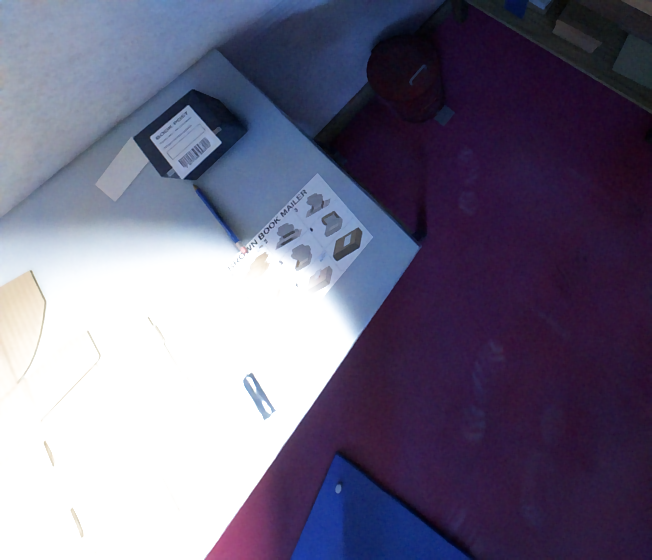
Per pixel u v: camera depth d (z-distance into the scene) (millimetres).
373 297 484
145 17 570
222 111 596
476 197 1264
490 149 1351
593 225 1204
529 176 1295
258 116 629
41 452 415
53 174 588
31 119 518
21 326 479
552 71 1515
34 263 521
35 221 551
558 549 848
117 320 481
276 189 563
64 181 582
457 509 886
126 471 405
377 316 1096
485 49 1585
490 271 1146
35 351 466
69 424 427
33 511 391
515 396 990
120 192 568
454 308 1099
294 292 490
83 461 410
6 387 447
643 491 891
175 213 550
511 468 919
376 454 941
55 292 501
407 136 1390
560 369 1016
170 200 560
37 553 376
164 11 590
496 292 1117
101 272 512
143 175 582
